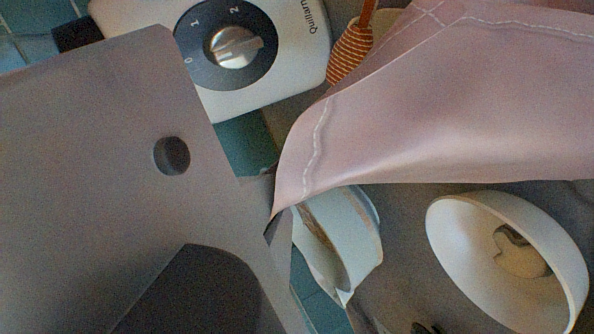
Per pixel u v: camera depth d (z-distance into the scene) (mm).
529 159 143
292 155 124
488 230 301
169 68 66
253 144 661
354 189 467
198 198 68
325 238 545
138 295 53
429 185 360
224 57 281
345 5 318
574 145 143
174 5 294
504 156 138
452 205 290
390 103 133
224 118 368
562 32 140
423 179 171
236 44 283
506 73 136
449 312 467
